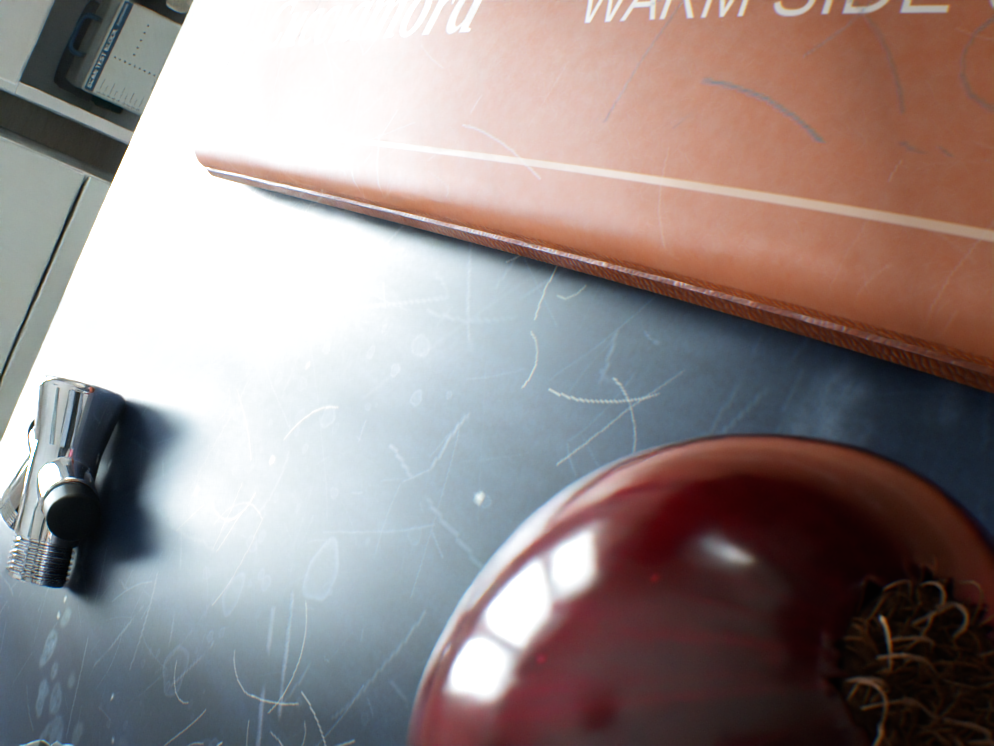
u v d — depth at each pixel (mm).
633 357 147
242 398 262
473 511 168
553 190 153
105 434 328
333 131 231
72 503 303
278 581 215
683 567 64
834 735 53
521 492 159
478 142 176
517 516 158
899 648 54
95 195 1410
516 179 162
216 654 227
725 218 119
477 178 173
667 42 138
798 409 117
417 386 195
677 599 63
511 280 180
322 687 187
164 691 243
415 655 167
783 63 117
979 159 88
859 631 55
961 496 93
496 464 167
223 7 397
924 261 91
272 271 273
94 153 1929
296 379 240
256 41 299
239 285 289
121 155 1944
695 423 132
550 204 153
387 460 196
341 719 178
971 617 55
